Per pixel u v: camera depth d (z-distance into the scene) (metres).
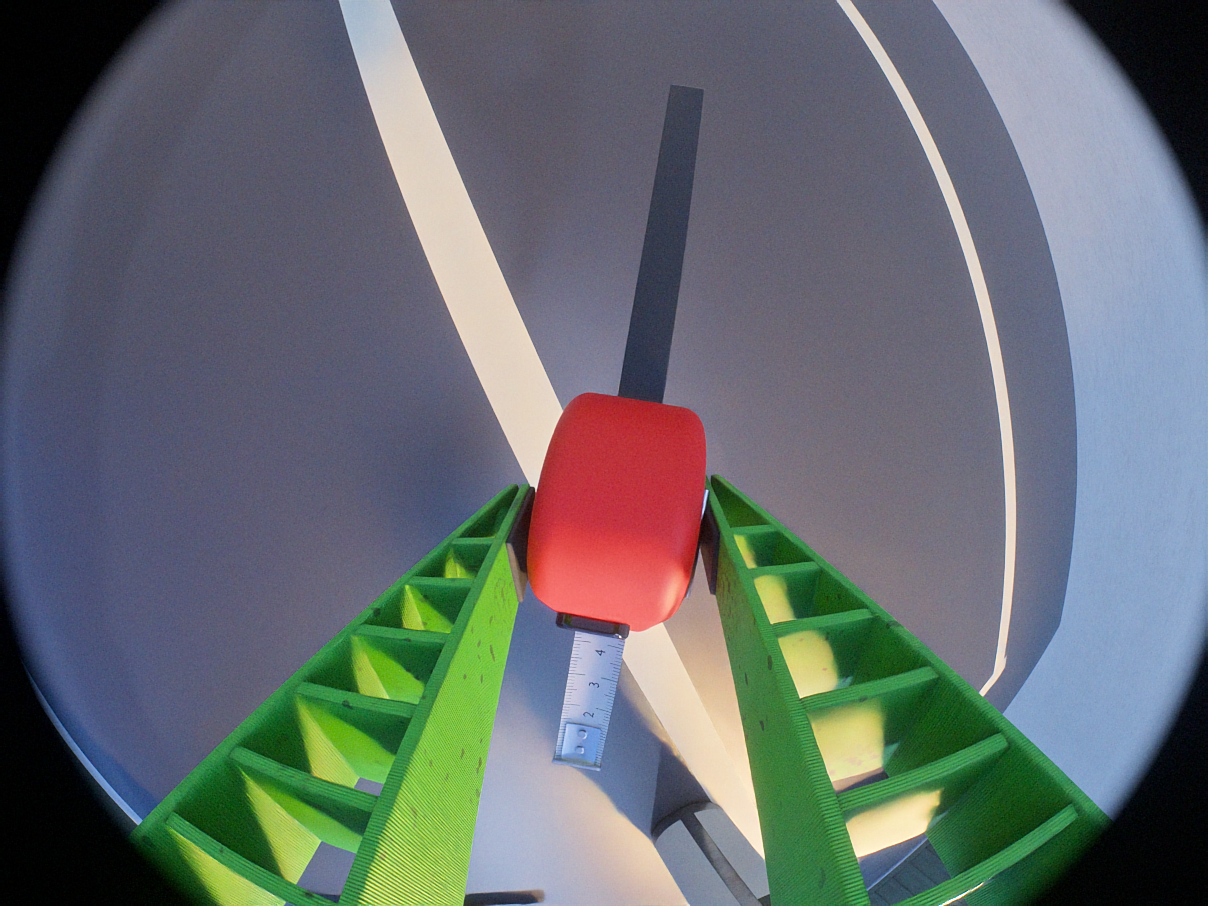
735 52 0.244
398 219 0.198
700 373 0.256
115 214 0.131
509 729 0.241
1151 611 0.456
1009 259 0.374
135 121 0.120
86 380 0.138
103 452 0.148
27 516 0.114
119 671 0.149
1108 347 0.508
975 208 0.345
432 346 0.211
